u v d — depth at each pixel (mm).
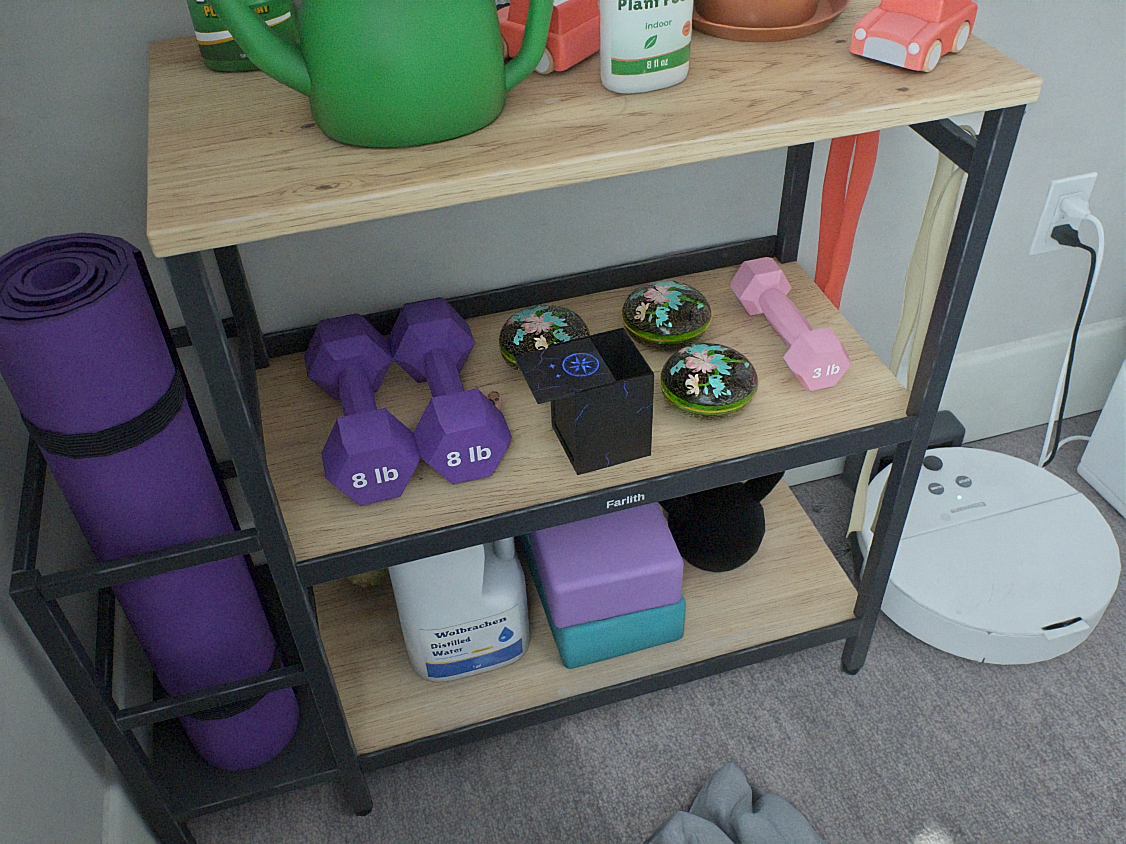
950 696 1296
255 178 709
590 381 933
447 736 1145
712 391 1003
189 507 888
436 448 945
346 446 922
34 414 784
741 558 1273
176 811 1099
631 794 1213
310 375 1053
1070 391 1627
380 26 676
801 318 1093
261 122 773
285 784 1119
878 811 1187
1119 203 1405
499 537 955
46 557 1022
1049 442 1629
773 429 1030
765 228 1256
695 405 1007
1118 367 1622
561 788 1221
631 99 782
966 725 1265
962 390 1547
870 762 1233
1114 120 1305
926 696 1297
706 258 1229
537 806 1205
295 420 1063
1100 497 1538
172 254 674
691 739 1263
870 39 799
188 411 868
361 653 1241
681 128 744
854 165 1095
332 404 1080
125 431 801
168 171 721
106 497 838
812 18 878
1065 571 1327
